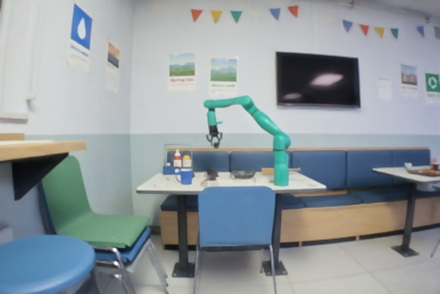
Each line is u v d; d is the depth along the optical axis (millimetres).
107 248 1035
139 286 1605
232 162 2555
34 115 1064
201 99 2578
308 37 2576
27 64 984
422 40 2608
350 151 2589
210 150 2589
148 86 2559
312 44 2580
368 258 1894
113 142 2116
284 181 1584
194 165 2544
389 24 2590
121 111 2304
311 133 2619
